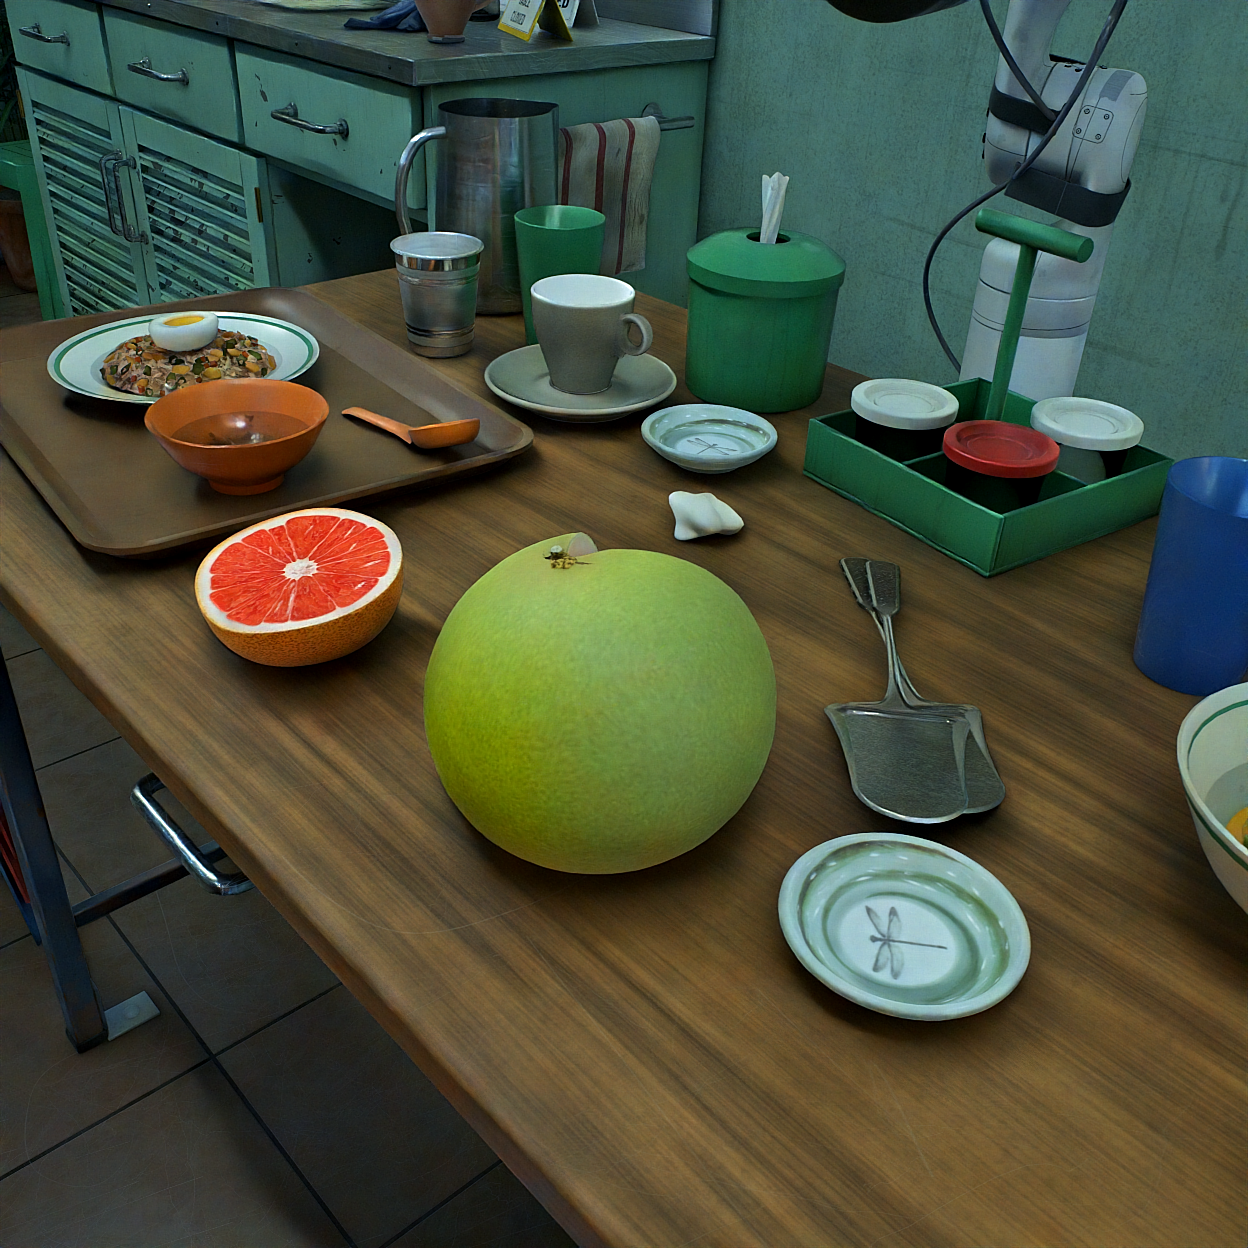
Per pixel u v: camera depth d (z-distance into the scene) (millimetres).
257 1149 1243
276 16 1733
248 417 848
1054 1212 403
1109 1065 454
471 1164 1239
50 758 1747
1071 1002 478
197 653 655
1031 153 908
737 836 551
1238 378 1375
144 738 598
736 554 773
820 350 959
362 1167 1231
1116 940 507
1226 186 1318
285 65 1684
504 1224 1186
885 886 514
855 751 585
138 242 2255
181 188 2064
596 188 1642
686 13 1758
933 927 497
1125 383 1475
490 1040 452
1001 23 1441
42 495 760
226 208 1968
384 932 494
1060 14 871
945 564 773
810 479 870
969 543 763
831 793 579
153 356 929
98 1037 1336
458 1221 1187
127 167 2182
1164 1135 430
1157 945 506
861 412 823
